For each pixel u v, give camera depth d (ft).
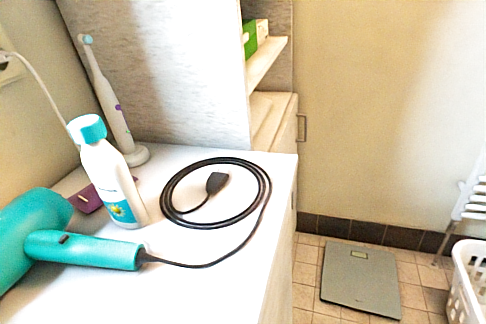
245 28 2.084
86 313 0.972
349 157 3.575
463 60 2.620
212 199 1.401
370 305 3.484
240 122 1.657
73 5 1.527
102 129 1.052
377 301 3.516
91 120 1.031
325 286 3.740
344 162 3.639
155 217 1.332
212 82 1.556
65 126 1.428
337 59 2.935
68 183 1.633
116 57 1.642
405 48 2.699
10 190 1.440
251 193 1.411
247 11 2.824
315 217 4.333
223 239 1.184
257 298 0.959
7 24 1.361
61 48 1.637
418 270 3.896
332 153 3.613
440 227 3.797
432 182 3.442
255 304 0.943
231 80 1.516
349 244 4.254
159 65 1.591
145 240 1.220
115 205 1.190
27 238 1.060
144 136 1.956
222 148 1.814
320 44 2.897
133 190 1.177
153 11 1.418
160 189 1.506
